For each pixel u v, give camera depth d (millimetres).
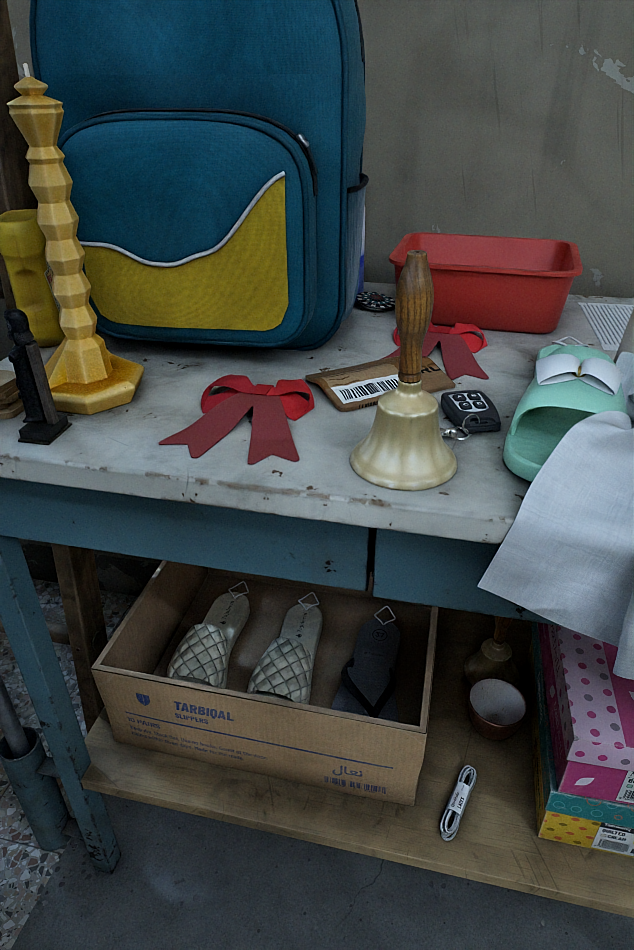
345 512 462
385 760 757
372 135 856
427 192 877
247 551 552
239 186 556
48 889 940
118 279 622
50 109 470
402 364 448
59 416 543
